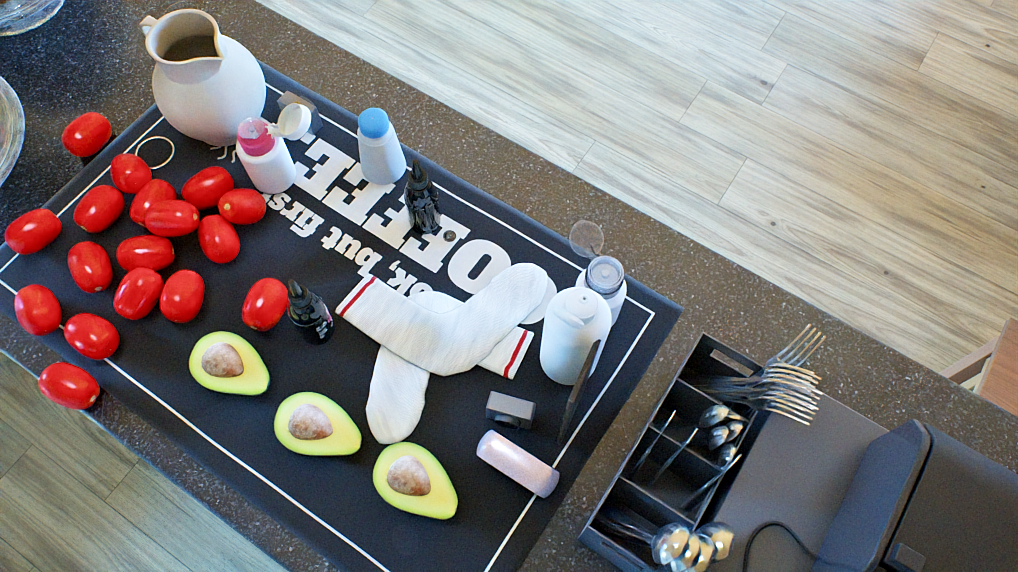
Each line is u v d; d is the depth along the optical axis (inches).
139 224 39.97
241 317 38.57
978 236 81.28
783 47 92.12
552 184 42.00
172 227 38.09
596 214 41.21
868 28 93.36
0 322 38.61
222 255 38.45
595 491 35.08
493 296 38.66
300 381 37.17
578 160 85.36
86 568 67.45
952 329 76.84
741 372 34.75
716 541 29.11
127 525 68.98
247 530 34.38
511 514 34.54
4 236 40.68
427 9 94.72
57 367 35.68
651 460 35.55
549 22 93.81
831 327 38.45
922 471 25.60
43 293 37.47
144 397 36.84
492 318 37.85
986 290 78.64
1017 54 91.64
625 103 88.65
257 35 46.47
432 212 38.71
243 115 40.26
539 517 34.48
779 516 30.61
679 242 40.49
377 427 35.88
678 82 89.92
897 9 94.64
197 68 37.59
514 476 33.86
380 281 39.14
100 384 37.12
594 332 32.07
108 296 39.08
